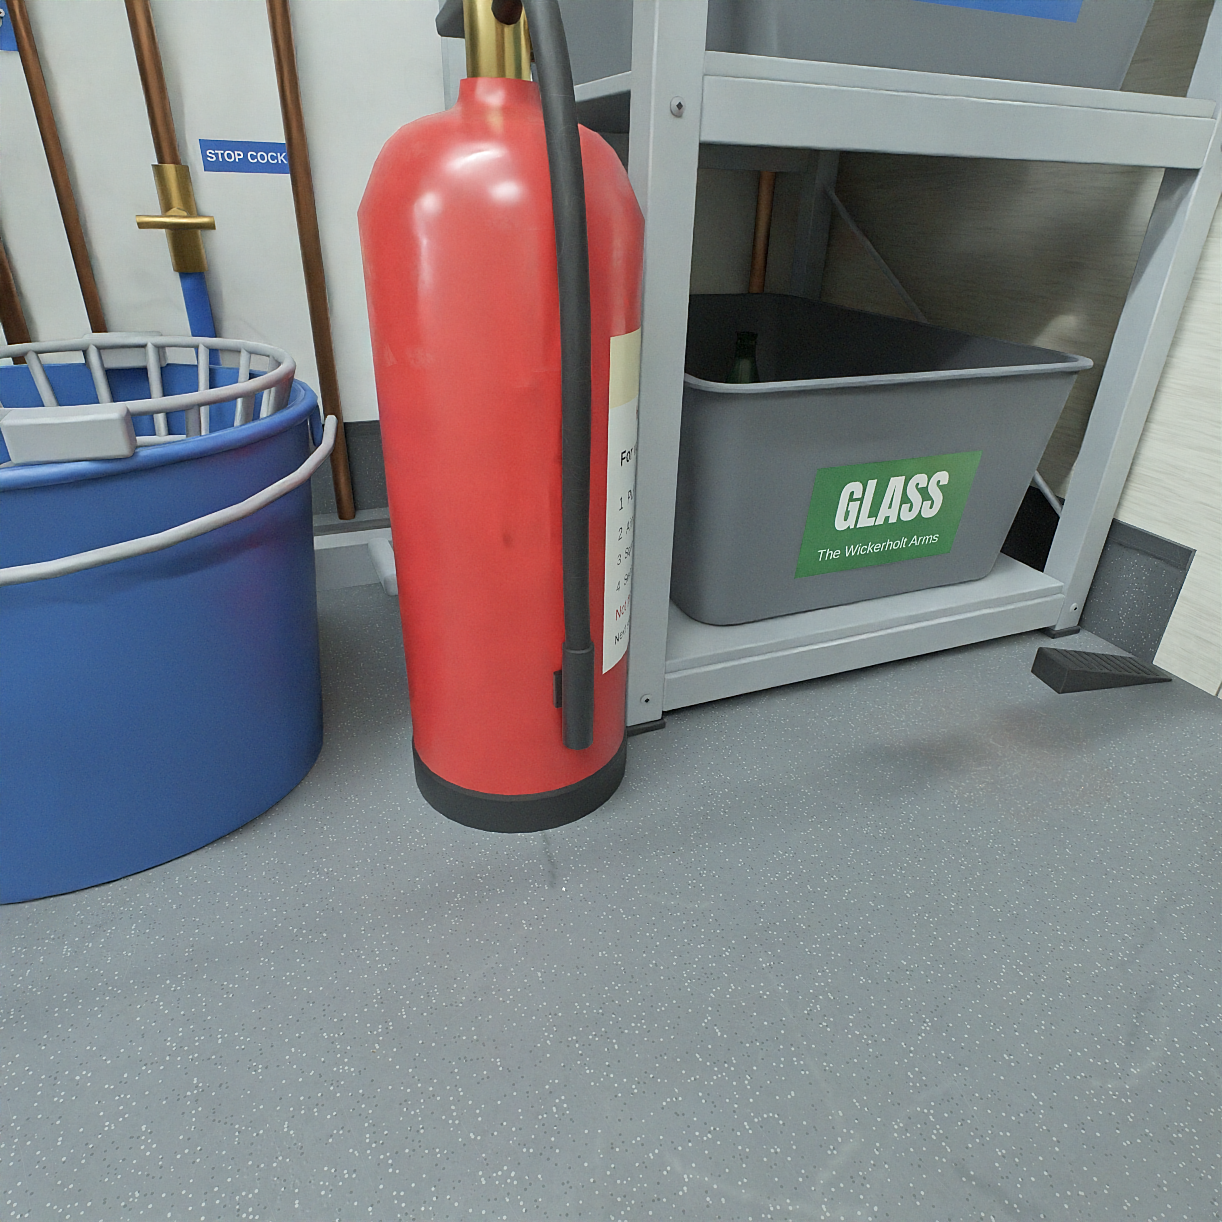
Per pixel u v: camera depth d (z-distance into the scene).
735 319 1.082
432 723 0.531
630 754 0.627
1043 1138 0.378
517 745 0.516
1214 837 0.562
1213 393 0.686
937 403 0.644
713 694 0.666
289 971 0.448
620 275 0.419
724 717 0.675
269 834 0.541
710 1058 0.409
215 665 0.481
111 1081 0.391
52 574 0.380
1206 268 0.676
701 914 0.490
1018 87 0.535
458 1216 0.343
